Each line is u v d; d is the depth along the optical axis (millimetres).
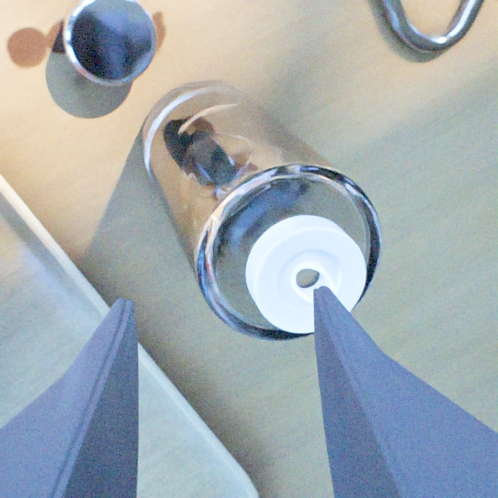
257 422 406
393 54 349
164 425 388
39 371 361
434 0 344
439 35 344
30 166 329
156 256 358
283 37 334
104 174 338
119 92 327
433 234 389
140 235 353
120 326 135
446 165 376
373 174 369
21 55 311
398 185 374
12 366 357
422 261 393
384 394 109
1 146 323
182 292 368
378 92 354
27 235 329
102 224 346
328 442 139
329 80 346
